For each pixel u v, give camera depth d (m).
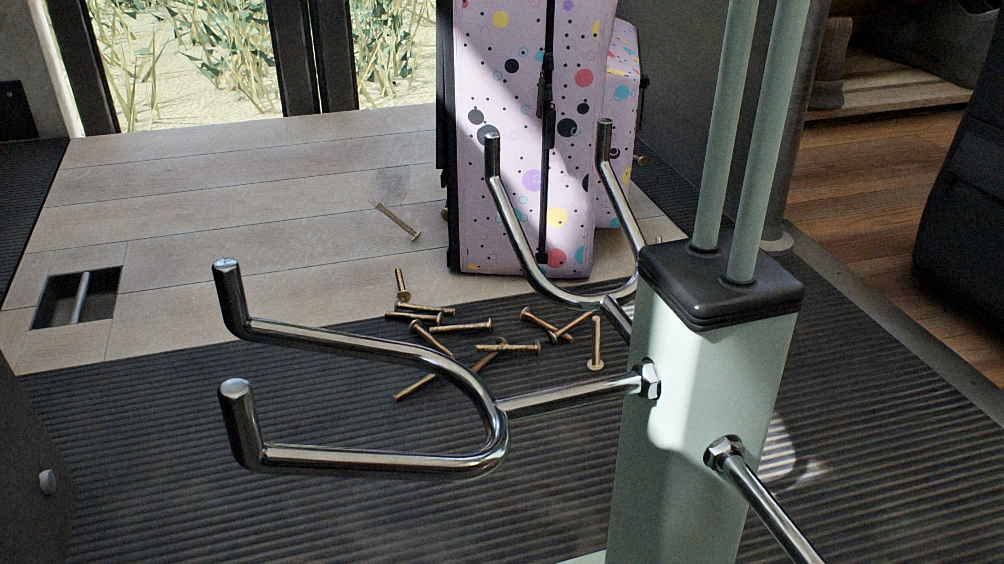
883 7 1.530
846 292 0.866
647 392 0.338
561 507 0.612
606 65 0.761
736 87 0.290
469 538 0.586
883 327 0.812
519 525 0.597
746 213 0.292
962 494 0.624
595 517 0.603
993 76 0.758
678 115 1.096
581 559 0.564
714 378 0.320
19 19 1.126
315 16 1.265
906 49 1.428
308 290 0.866
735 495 0.368
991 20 1.273
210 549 0.577
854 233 0.978
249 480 0.634
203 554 0.574
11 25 1.127
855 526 0.597
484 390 0.330
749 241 0.297
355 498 0.618
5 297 0.862
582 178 0.805
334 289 0.868
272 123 1.278
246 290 0.866
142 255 0.928
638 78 0.793
